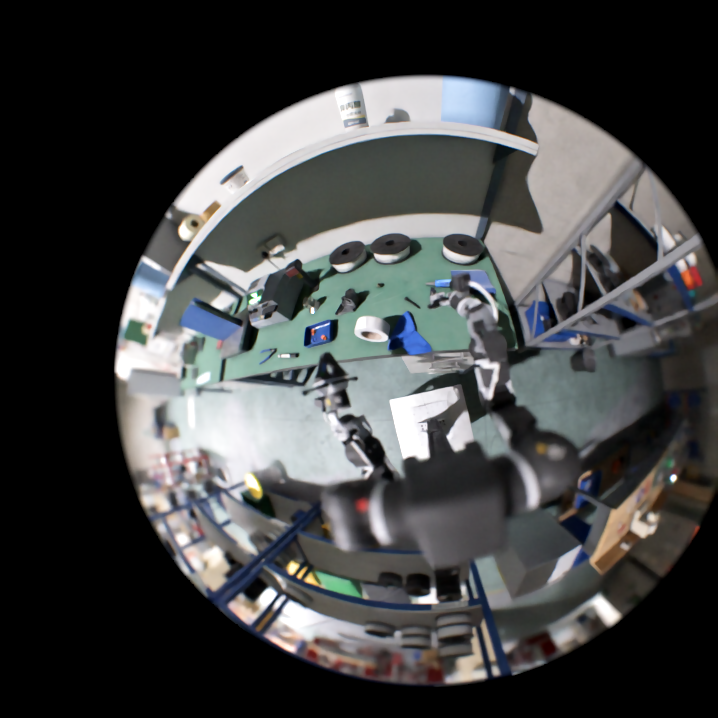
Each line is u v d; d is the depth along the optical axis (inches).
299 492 47.39
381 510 5.58
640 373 55.22
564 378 54.47
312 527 40.05
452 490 5.07
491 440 51.46
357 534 4.95
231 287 19.68
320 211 14.02
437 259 23.48
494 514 4.32
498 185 11.75
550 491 5.10
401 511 5.51
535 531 26.27
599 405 52.63
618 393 53.35
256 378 30.44
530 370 54.86
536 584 13.27
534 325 43.04
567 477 4.77
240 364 21.01
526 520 32.05
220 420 50.50
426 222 21.04
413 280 22.73
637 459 39.48
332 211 14.90
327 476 49.12
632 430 49.78
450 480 5.88
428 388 53.93
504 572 21.35
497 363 12.73
